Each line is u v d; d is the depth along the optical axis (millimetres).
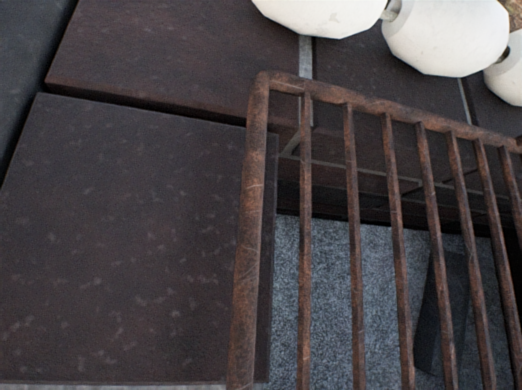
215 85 219
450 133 251
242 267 159
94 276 157
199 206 187
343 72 264
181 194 186
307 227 181
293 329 472
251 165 179
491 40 235
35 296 146
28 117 173
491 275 636
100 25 206
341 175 332
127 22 214
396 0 247
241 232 167
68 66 190
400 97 278
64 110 180
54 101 180
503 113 324
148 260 168
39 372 136
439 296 198
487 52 243
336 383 464
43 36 190
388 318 526
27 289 146
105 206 170
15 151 165
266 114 196
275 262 498
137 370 150
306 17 218
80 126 180
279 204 482
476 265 213
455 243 631
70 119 179
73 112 181
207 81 218
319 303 500
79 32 200
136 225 172
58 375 138
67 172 170
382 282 547
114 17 212
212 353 163
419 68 276
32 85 186
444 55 245
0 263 145
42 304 146
